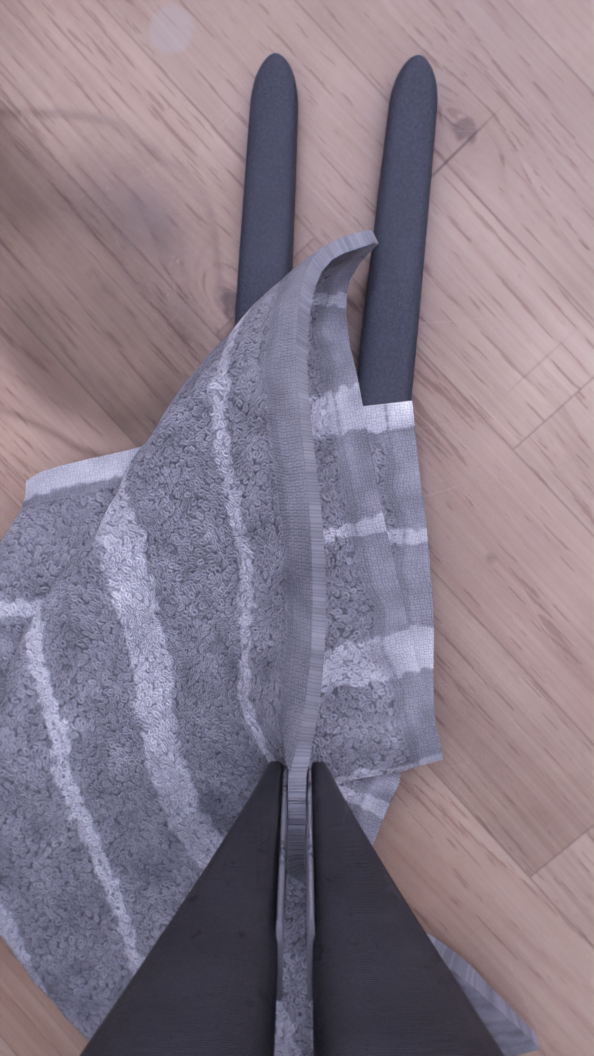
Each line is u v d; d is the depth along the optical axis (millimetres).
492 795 239
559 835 237
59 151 242
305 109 233
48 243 244
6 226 245
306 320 192
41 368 247
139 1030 114
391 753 216
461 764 239
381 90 231
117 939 227
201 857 220
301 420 184
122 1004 120
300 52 233
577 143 226
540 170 227
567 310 229
